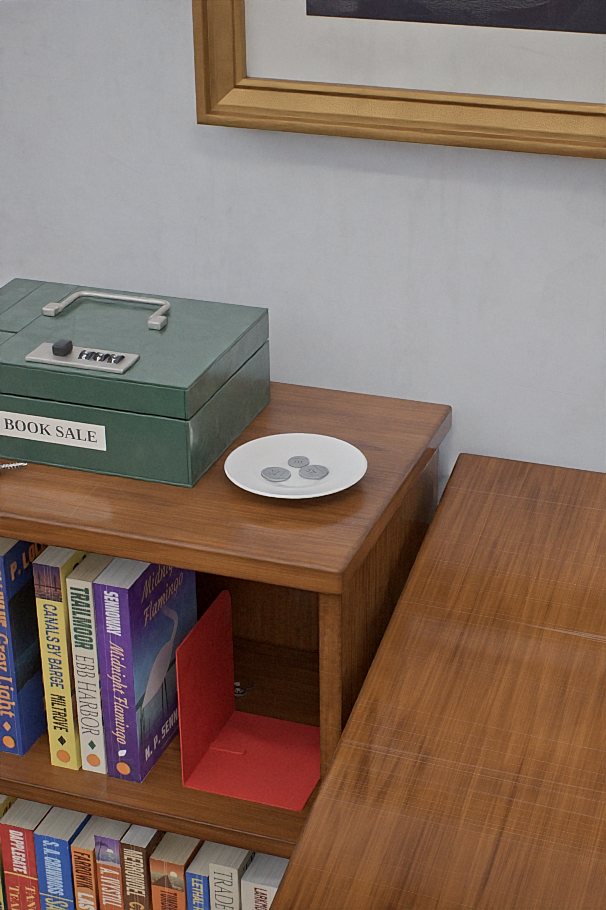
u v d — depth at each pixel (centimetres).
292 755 152.0
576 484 147.8
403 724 128.5
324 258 153.0
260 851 143.0
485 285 148.8
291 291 155.5
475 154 144.1
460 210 146.7
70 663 146.1
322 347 156.9
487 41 137.3
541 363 150.2
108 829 154.2
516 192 144.3
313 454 140.6
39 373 137.8
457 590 139.1
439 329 152.1
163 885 153.3
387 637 135.7
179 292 159.6
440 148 144.9
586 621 135.0
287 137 149.2
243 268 156.2
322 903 116.7
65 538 133.0
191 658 145.7
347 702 136.6
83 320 146.5
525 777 123.5
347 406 151.5
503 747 125.9
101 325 145.4
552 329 148.4
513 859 118.1
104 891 156.2
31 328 145.0
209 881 150.9
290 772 149.8
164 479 138.0
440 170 145.7
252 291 156.9
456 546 143.1
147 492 137.0
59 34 152.5
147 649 145.9
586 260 144.7
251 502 135.2
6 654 148.1
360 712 129.8
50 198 160.0
